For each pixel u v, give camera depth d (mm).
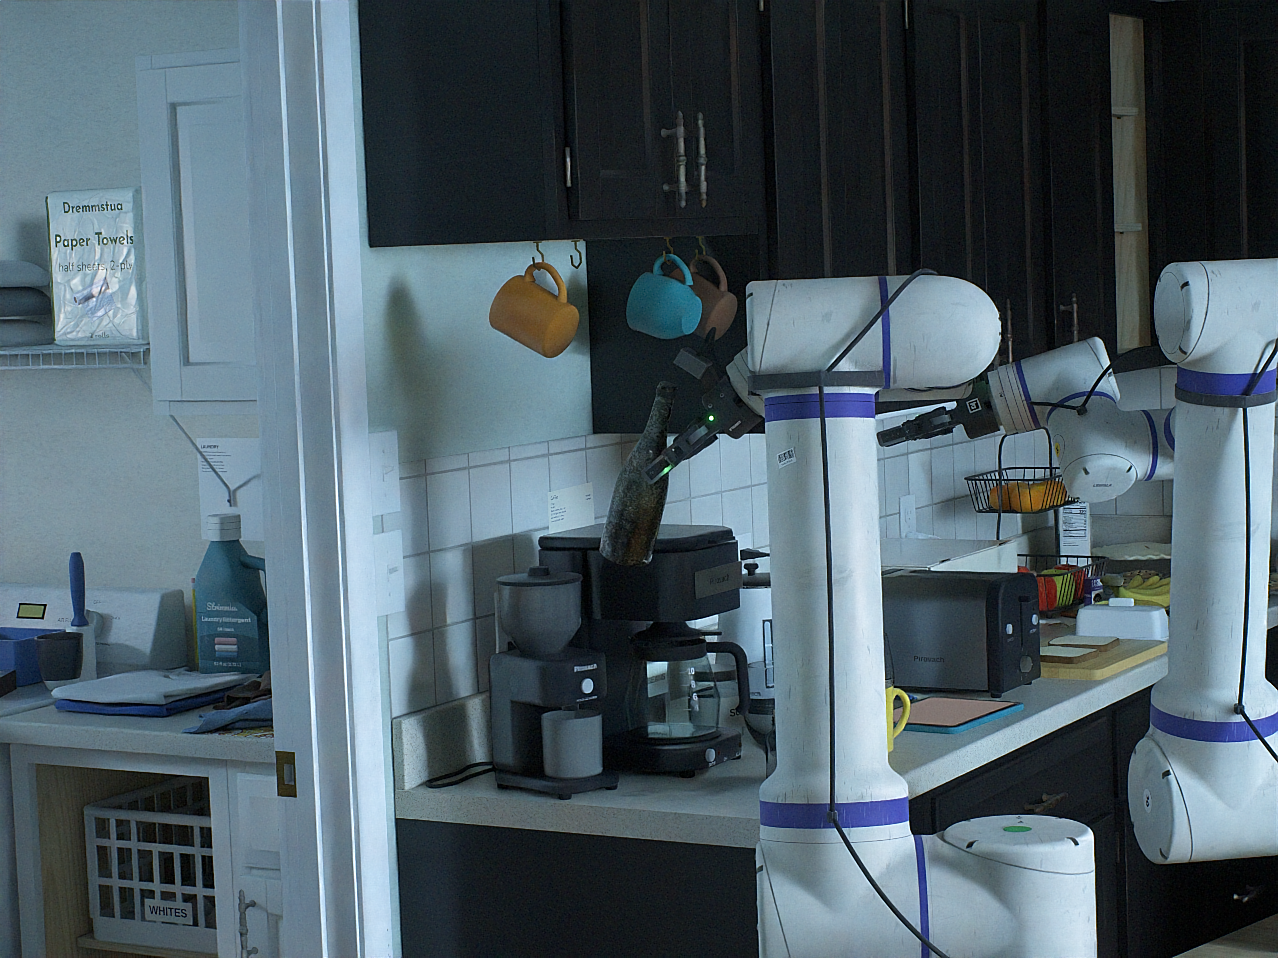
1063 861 2784
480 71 3626
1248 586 3226
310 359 3681
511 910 3722
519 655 3740
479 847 3739
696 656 3855
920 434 3842
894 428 3876
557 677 3680
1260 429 3232
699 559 3796
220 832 4357
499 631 4023
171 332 4668
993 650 4350
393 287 3795
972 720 4117
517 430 4078
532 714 3753
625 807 3622
